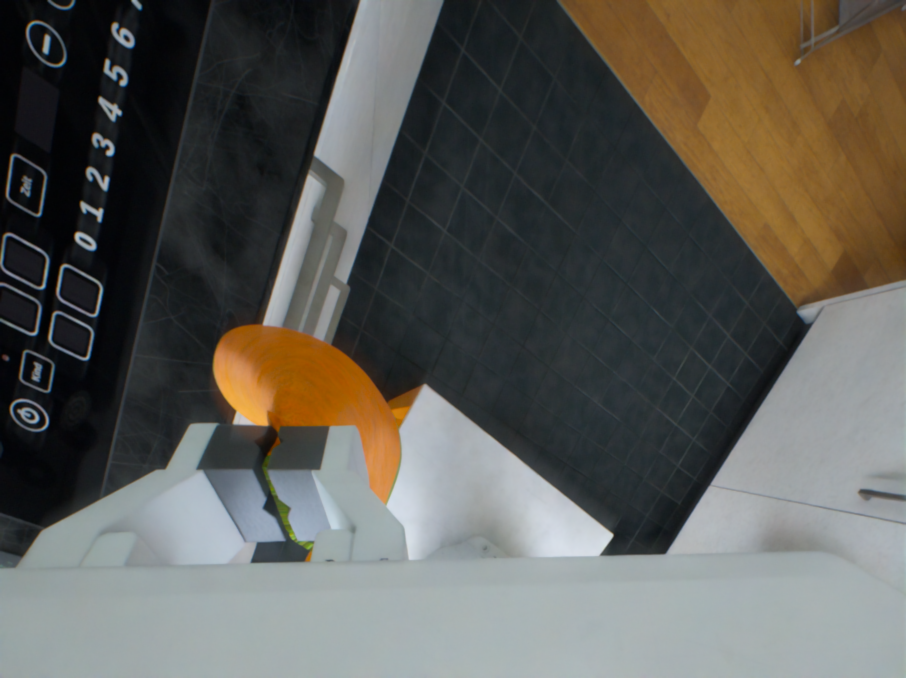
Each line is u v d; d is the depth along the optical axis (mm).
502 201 1063
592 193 1109
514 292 1154
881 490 1017
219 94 298
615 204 1134
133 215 311
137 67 283
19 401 336
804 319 1419
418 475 600
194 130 302
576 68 997
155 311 336
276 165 321
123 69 282
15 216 296
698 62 1057
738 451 1423
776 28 1072
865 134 1237
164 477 73
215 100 299
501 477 635
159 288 331
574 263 1165
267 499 85
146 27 278
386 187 990
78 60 276
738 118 1131
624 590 55
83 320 327
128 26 276
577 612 52
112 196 304
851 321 1226
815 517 1130
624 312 1256
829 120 1195
